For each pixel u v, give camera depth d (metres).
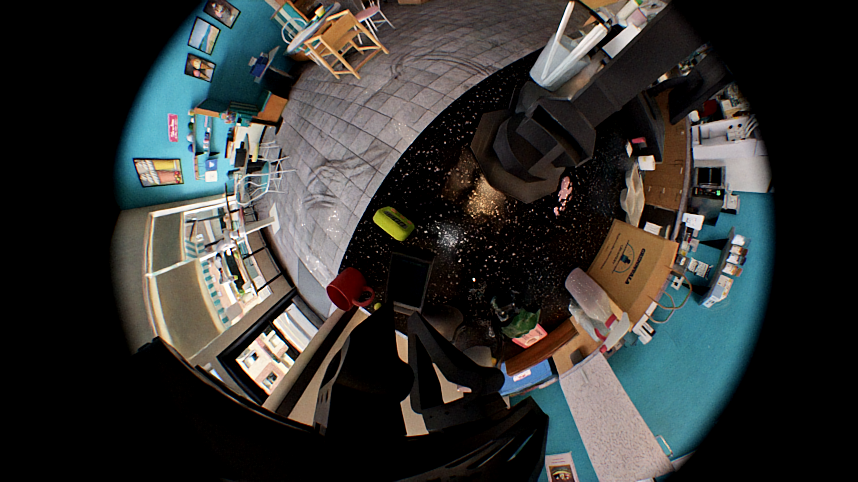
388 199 0.305
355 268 0.364
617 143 0.152
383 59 0.620
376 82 0.757
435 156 0.273
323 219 1.199
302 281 1.558
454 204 0.297
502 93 0.207
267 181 0.671
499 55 0.530
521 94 0.177
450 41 0.495
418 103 0.849
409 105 0.858
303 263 1.431
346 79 0.699
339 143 0.976
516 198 0.281
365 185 1.076
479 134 0.242
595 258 0.287
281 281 1.433
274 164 0.922
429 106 0.855
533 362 0.338
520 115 0.161
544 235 0.295
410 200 0.302
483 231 0.306
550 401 0.450
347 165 1.035
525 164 0.187
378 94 0.814
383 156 1.002
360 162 1.023
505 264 0.322
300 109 0.779
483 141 0.246
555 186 0.252
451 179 0.283
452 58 0.625
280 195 1.187
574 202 0.262
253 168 0.841
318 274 1.430
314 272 1.436
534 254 0.309
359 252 0.348
